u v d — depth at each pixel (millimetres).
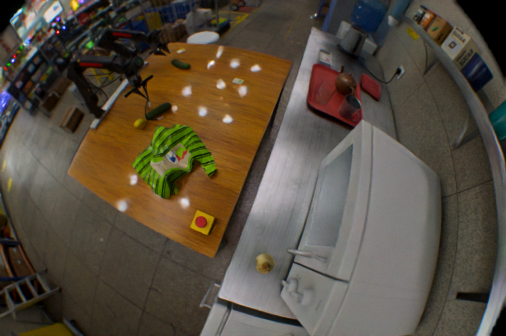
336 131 617
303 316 274
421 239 247
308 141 600
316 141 601
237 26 2262
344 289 232
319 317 225
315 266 334
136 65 538
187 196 680
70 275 1198
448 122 287
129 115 789
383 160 292
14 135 1827
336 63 754
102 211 1407
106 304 1163
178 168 661
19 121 1966
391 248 246
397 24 486
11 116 1906
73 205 1409
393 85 680
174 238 637
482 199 136
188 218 658
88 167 710
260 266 473
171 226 649
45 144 1645
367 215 265
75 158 725
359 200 271
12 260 775
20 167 1545
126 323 1130
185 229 647
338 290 232
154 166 649
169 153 709
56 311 1018
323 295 251
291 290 371
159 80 856
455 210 245
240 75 858
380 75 772
